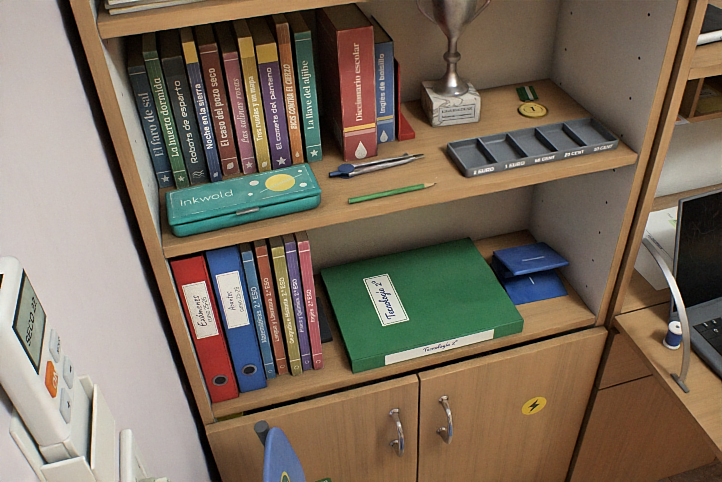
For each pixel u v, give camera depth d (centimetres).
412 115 109.8
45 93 53.4
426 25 106.4
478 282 123.9
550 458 143.2
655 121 94.4
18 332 29.9
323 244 128.2
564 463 146.5
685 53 87.2
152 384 76.3
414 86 112.6
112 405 54.7
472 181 93.9
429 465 130.9
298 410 109.2
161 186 95.7
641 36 91.5
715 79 124.4
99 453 36.9
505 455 136.8
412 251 131.7
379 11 102.8
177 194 88.9
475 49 111.4
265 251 95.5
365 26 87.3
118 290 67.8
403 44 107.3
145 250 93.7
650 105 92.8
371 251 132.7
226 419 110.9
